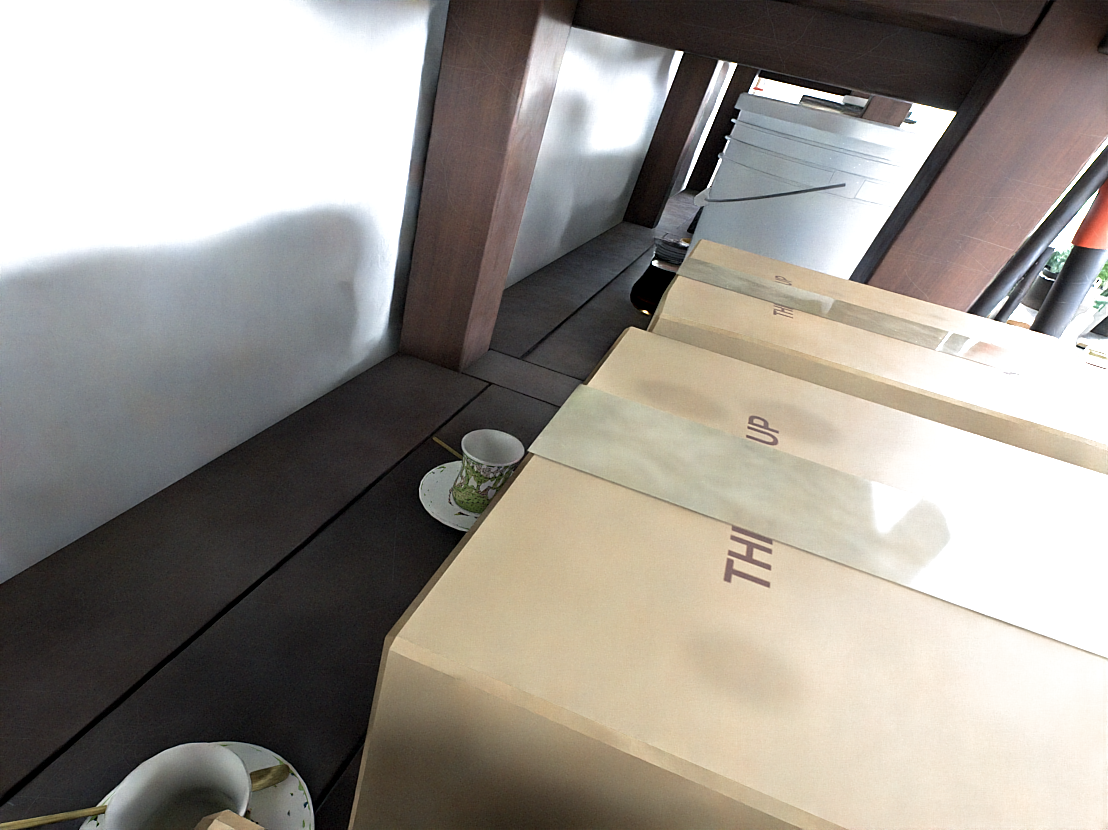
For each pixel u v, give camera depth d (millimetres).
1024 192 472
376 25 506
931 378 271
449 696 105
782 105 647
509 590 117
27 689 341
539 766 107
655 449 172
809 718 105
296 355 623
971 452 213
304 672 383
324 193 545
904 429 218
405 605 444
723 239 757
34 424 391
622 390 199
